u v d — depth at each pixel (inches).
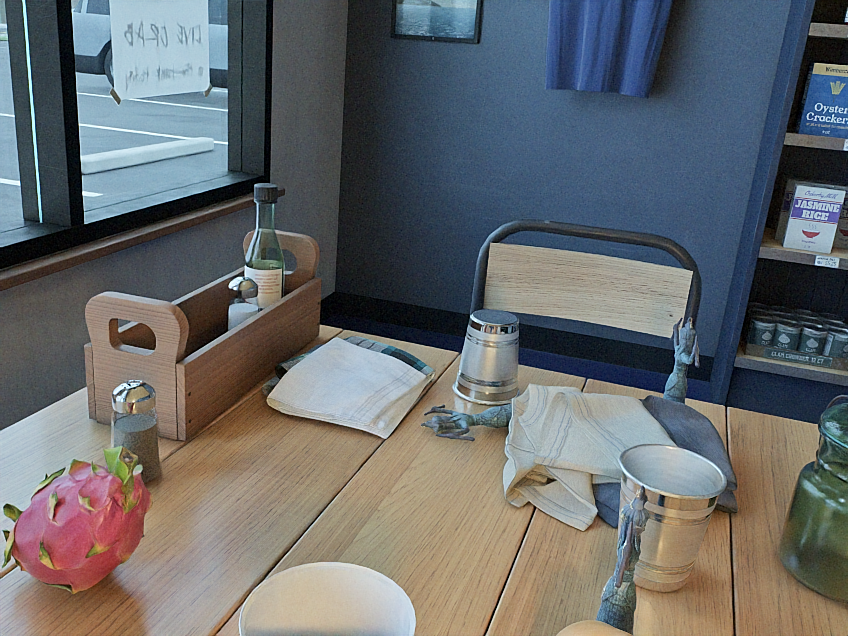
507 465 28.47
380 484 27.35
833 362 98.49
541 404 31.36
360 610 17.87
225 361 30.82
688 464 23.96
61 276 68.44
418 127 118.26
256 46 95.16
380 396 32.05
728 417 34.93
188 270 87.35
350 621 18.00
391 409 31.73
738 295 100.01
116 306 27.99
